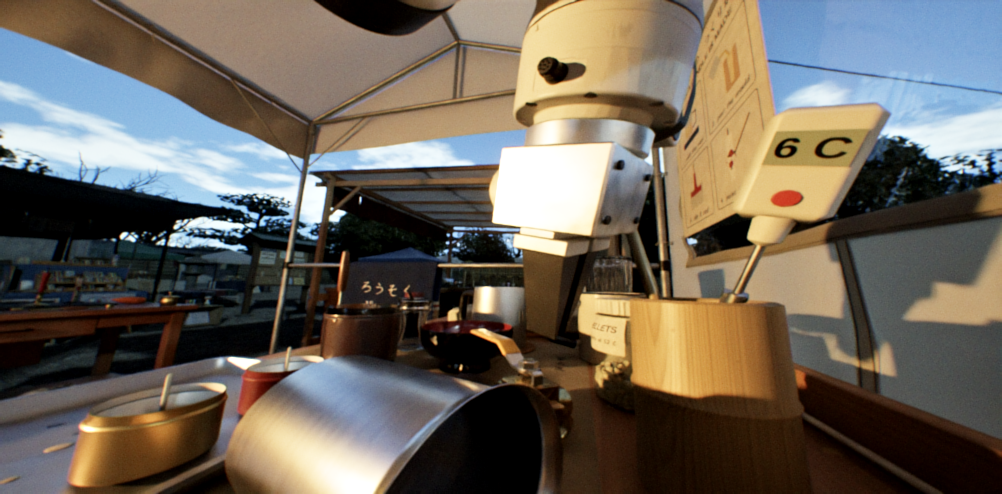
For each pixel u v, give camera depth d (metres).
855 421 0.189
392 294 1.090
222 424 0.208
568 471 0.164
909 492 0.152
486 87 1.227
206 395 0.197
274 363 0.262
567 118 0.142
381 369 0.133
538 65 0.127
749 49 0.438
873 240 0.278
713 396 0.131
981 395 0.206
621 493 0.148
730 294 0.140
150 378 0.279
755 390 0.127
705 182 0.609
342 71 1.223
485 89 1.227
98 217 3.538
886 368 0.271
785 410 0.127
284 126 1.328
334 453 0.087
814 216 0.114
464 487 0.132
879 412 0.173
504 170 0.165
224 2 0.887
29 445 0.178
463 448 0.146
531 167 0.155
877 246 0.275
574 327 0.560
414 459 0.154
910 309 0.249
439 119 1.256
